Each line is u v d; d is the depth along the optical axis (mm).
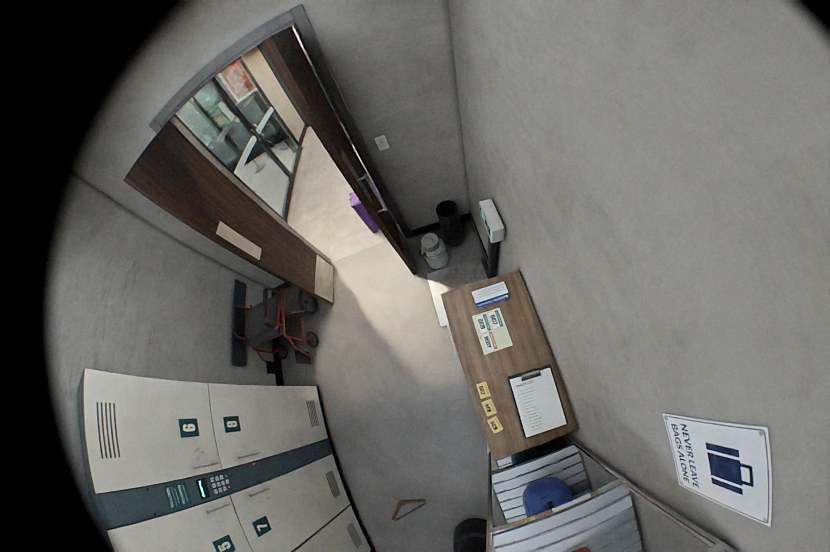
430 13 565
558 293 824
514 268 1336
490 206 1233
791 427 133
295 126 2777
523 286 1214
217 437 721
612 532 559
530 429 1026
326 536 1107
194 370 955
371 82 839
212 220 778
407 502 1669
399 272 2245
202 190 666
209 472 581
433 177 1715
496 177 1046
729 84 99
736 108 110
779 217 123
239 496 677
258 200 1218
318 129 679
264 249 1257
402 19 557
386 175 1525
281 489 996
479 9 398
